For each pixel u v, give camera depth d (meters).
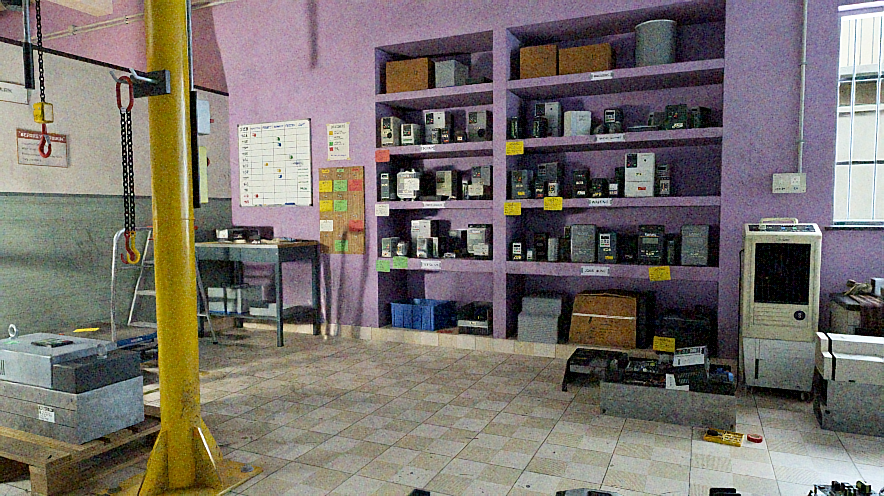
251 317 4.595
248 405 3.116
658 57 3.764
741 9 3.484
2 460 2.238
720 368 2.925
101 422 2.312
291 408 3.063
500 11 4.104
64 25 6.061
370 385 3.463
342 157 4.733
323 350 4.357
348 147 4.702
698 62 3.600
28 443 2.253
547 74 4.090
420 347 4.433
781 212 3.465
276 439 2.644
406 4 4.406
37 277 3.737
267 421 2.874
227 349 4.409
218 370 3.818
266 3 4.954
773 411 2.969
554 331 4.069
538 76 4.112
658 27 3.751
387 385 3.461
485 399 3.190
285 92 4.930
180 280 2.102
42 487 2.088
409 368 3.836
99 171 4.105
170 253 2.083
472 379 3.574
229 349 4.409
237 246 4.566
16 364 2.369
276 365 3.934
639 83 3.966
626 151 4.286
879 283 3.138
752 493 2.109
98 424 2.301
